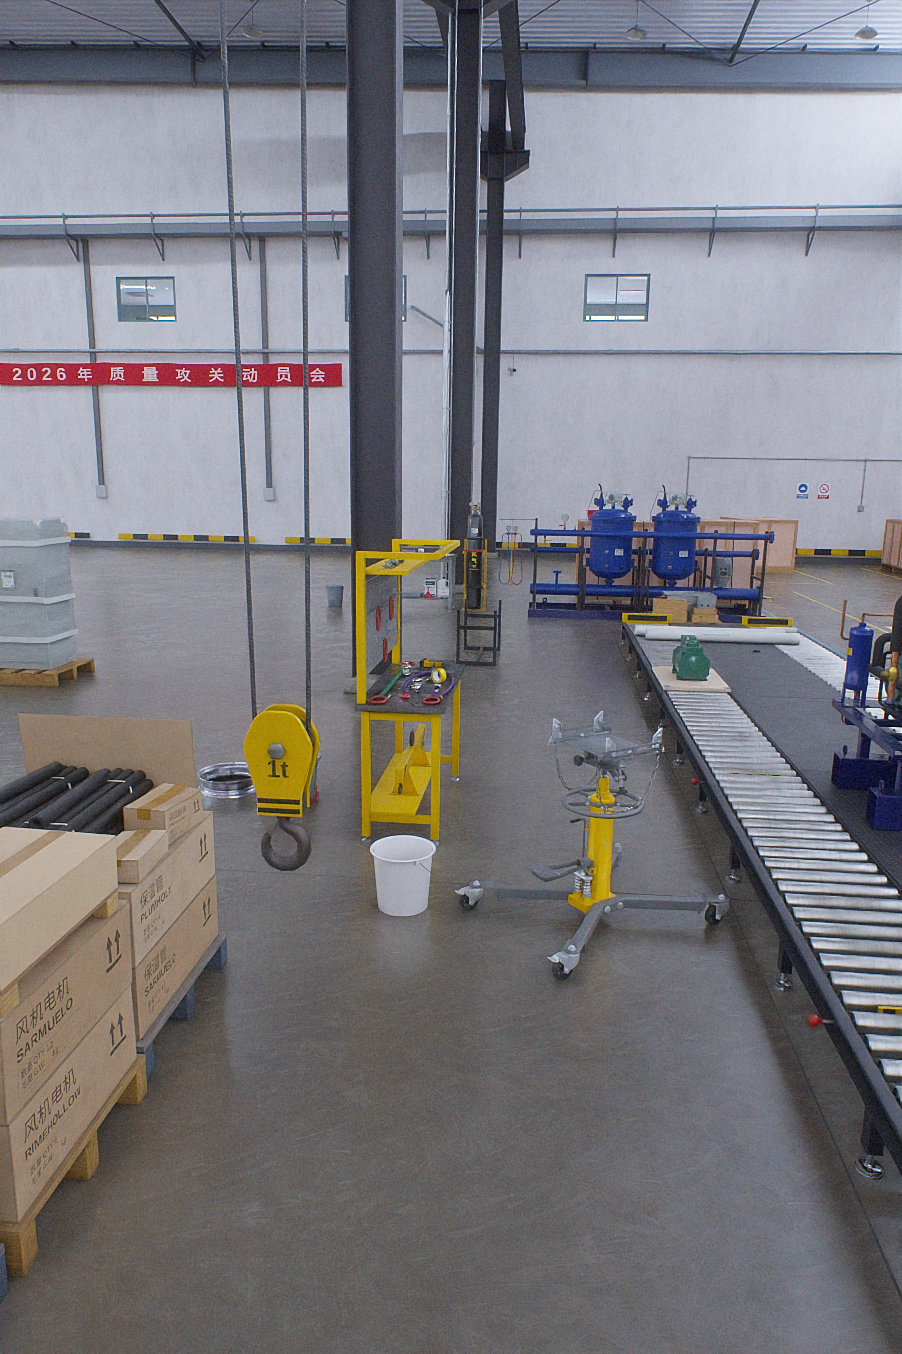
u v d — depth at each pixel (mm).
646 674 7776
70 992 2204
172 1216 2199
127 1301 1970
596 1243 2141
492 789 5317
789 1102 2644
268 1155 2403
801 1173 2370
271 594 14288
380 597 4727
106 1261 2070
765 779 4776
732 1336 1911
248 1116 2549
